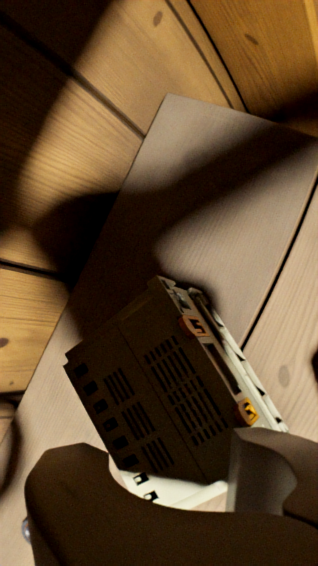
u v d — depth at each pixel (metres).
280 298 0.282
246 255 0.301
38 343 0.422
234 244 0.307
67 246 0.388
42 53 0.267
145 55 0.346
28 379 0.437
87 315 0.370
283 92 0.435
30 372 0.434
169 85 0.394
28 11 0.240
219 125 0.325
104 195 0.396
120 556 0.066
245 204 0.306
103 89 0.329
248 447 0.121
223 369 0.237
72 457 0.127
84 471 0.109
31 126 0.293
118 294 0.356
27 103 0.280
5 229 0.321
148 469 0.225
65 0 0.255
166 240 0.339
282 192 0.290
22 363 0.416
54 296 0.408
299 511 0.070
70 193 0.359
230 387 0.228
